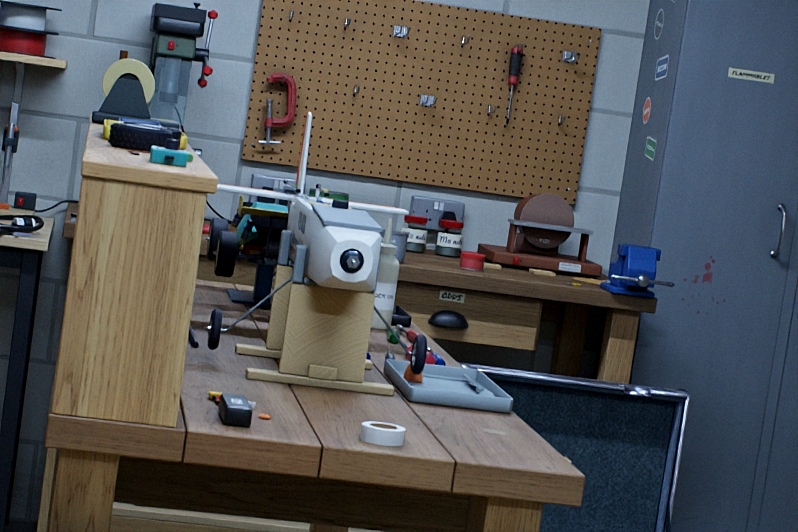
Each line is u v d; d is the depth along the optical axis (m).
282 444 2.447
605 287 5.263
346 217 2.851
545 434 5.085
